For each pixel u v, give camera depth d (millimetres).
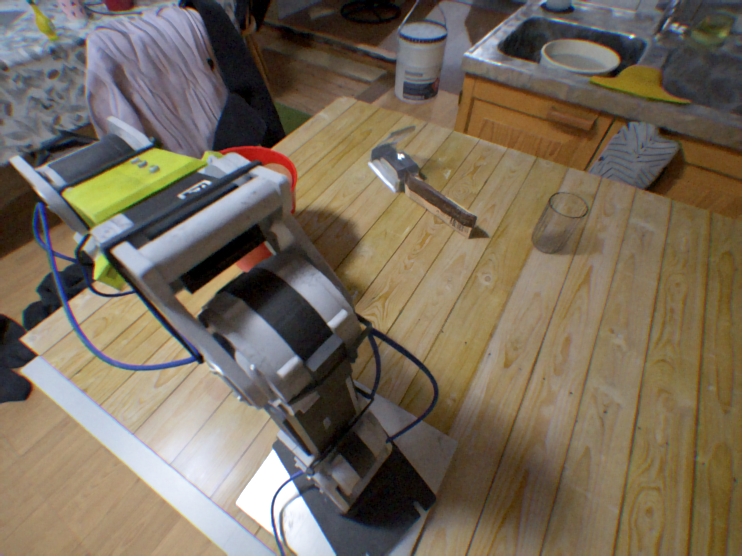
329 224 739
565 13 1153
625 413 516
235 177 178
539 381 543
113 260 154
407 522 422
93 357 564
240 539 429
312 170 844
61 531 1081
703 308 622
